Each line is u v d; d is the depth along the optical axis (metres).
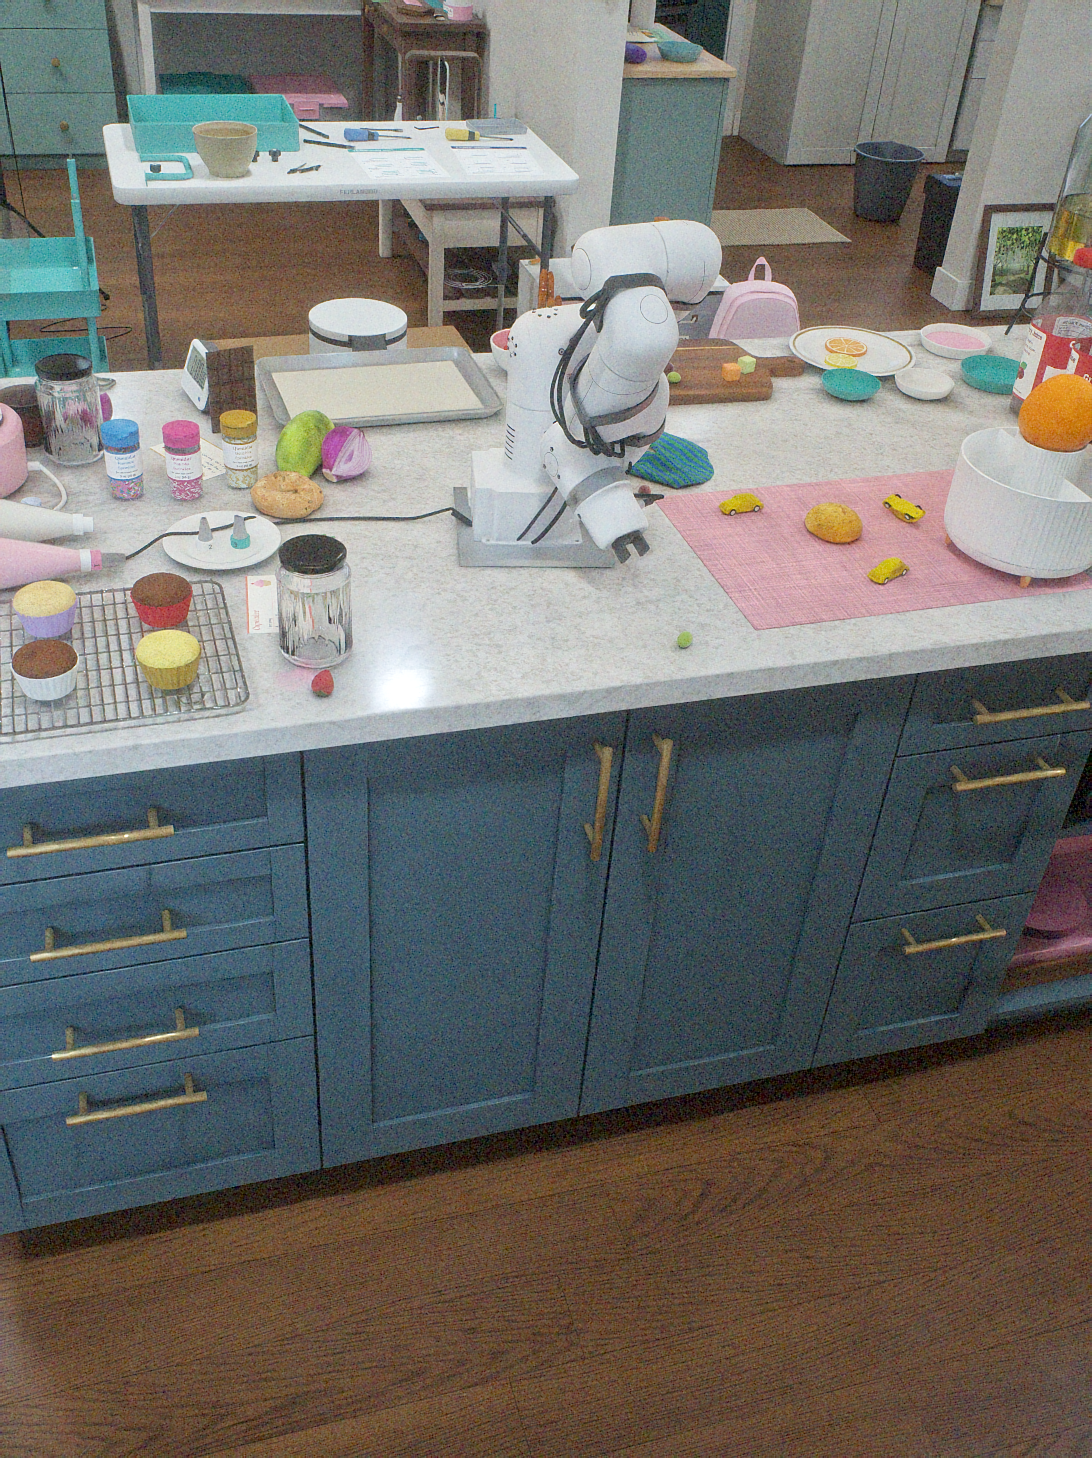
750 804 1.797
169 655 1.450
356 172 3.683
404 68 5.101
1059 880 2.475
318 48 6.391
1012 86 4.833
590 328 1.667
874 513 1.933
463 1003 1.867
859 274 5.553
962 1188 2.145
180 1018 1.698
